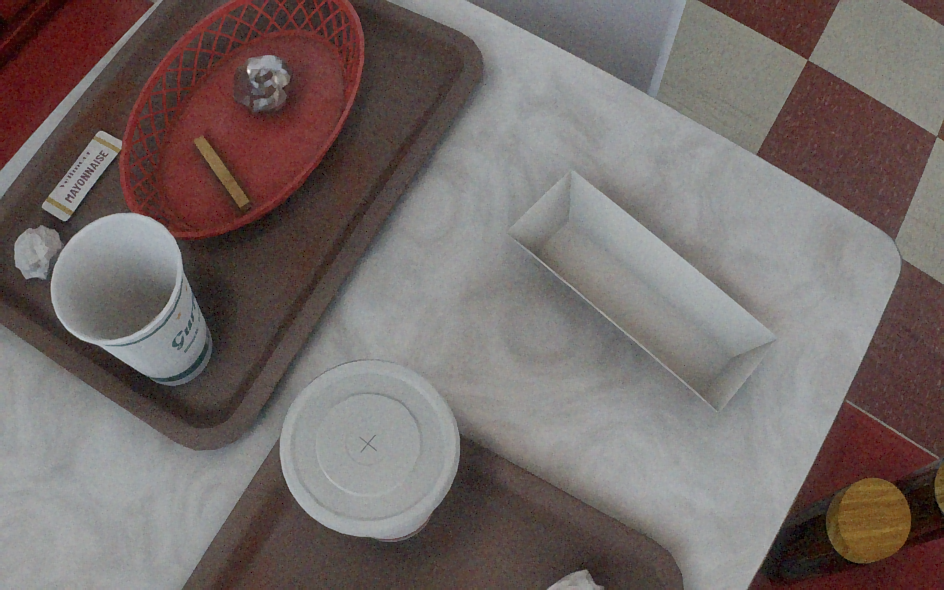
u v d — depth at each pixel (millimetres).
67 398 654
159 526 619
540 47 778
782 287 692
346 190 719
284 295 685
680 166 733
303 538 615
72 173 718
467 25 787
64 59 1137
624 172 730
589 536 604
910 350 1474
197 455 640
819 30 1740
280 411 653
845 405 963
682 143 742
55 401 653
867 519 688
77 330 530
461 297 688
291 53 768
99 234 565
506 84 763
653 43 1202
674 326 679
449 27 762
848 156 1623
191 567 608
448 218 713
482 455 622
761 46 1719
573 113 752
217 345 669
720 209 718
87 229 556
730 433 648
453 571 607
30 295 684
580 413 654
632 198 721
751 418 652
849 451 939
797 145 1630
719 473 636
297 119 742
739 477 635
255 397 636
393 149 734
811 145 1631
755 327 643
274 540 614
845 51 1720
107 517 620
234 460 639
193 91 752
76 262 563
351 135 739
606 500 629
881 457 935
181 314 568
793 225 713
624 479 635
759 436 647
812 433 647
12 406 651
